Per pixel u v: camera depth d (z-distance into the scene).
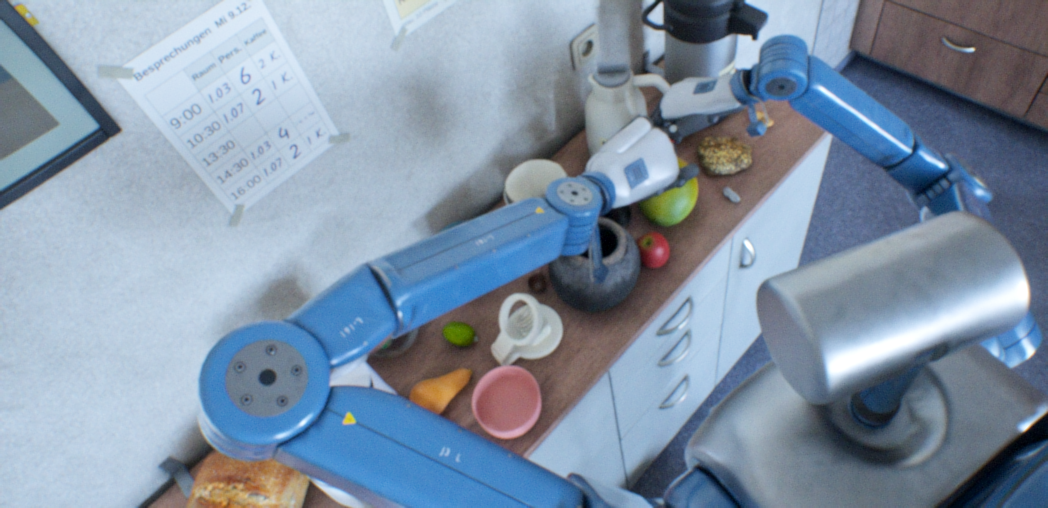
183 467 1.234
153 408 1.127
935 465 0.630
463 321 1.336
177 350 1.105
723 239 1.362
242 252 1.102
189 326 1.099
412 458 0.632
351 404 0.630
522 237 0.801
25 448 0.992
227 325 1.155
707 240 1.366
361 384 1.000
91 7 0.773
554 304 1.327
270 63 0.972
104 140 0.842
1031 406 0.656
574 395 1.207
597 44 1.504
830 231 2.367
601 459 1.524
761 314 0.625
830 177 2.509
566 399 1.205
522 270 0.831
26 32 0.727
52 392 0.977
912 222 2.339
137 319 1.022
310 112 1.061
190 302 1.077
